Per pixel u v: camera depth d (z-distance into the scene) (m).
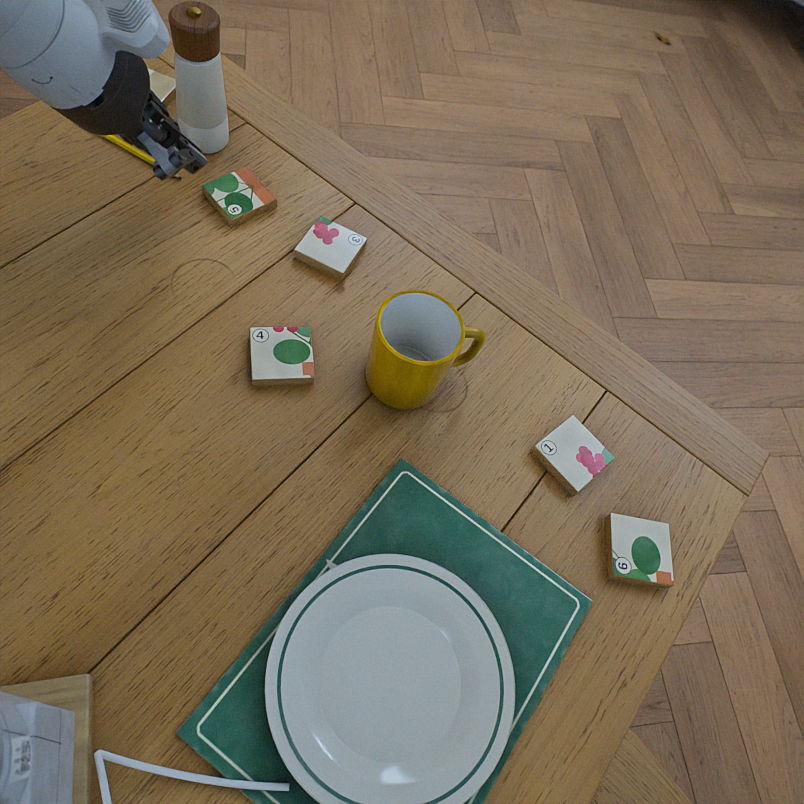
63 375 0.598
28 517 0.533
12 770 0.336
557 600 0.573
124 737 0.472
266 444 0.601
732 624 1.400
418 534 0.580
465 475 0.622
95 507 0.547
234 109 0.808
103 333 0.627
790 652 1.393
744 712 1.313
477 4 2.397
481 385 0.675
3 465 0.550
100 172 0.722
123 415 0.590
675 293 1.852
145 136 0.531
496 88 2.166
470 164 1.960
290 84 1.992
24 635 0.492
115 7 0.450
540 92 2.200
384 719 0.498
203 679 0.499
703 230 2.007
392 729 0.495
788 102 2.461
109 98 0.480
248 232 0.718
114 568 0.526
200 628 0.516
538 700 0.530
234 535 0.556
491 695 0.511
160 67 0.822
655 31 2.534
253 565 0.547
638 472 0.658
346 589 0.531
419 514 0.589
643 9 2.601
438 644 0.532
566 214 1.929
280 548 0.558
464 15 2.345
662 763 1.239
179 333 0.642
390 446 0.623
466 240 0.770
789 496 1.587
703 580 0.613
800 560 1.506
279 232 0.725
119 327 0.633
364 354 0.667
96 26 0.450
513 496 0.621
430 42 2.227
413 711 0.504
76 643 0.495
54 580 0.514
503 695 0.510
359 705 0.499
